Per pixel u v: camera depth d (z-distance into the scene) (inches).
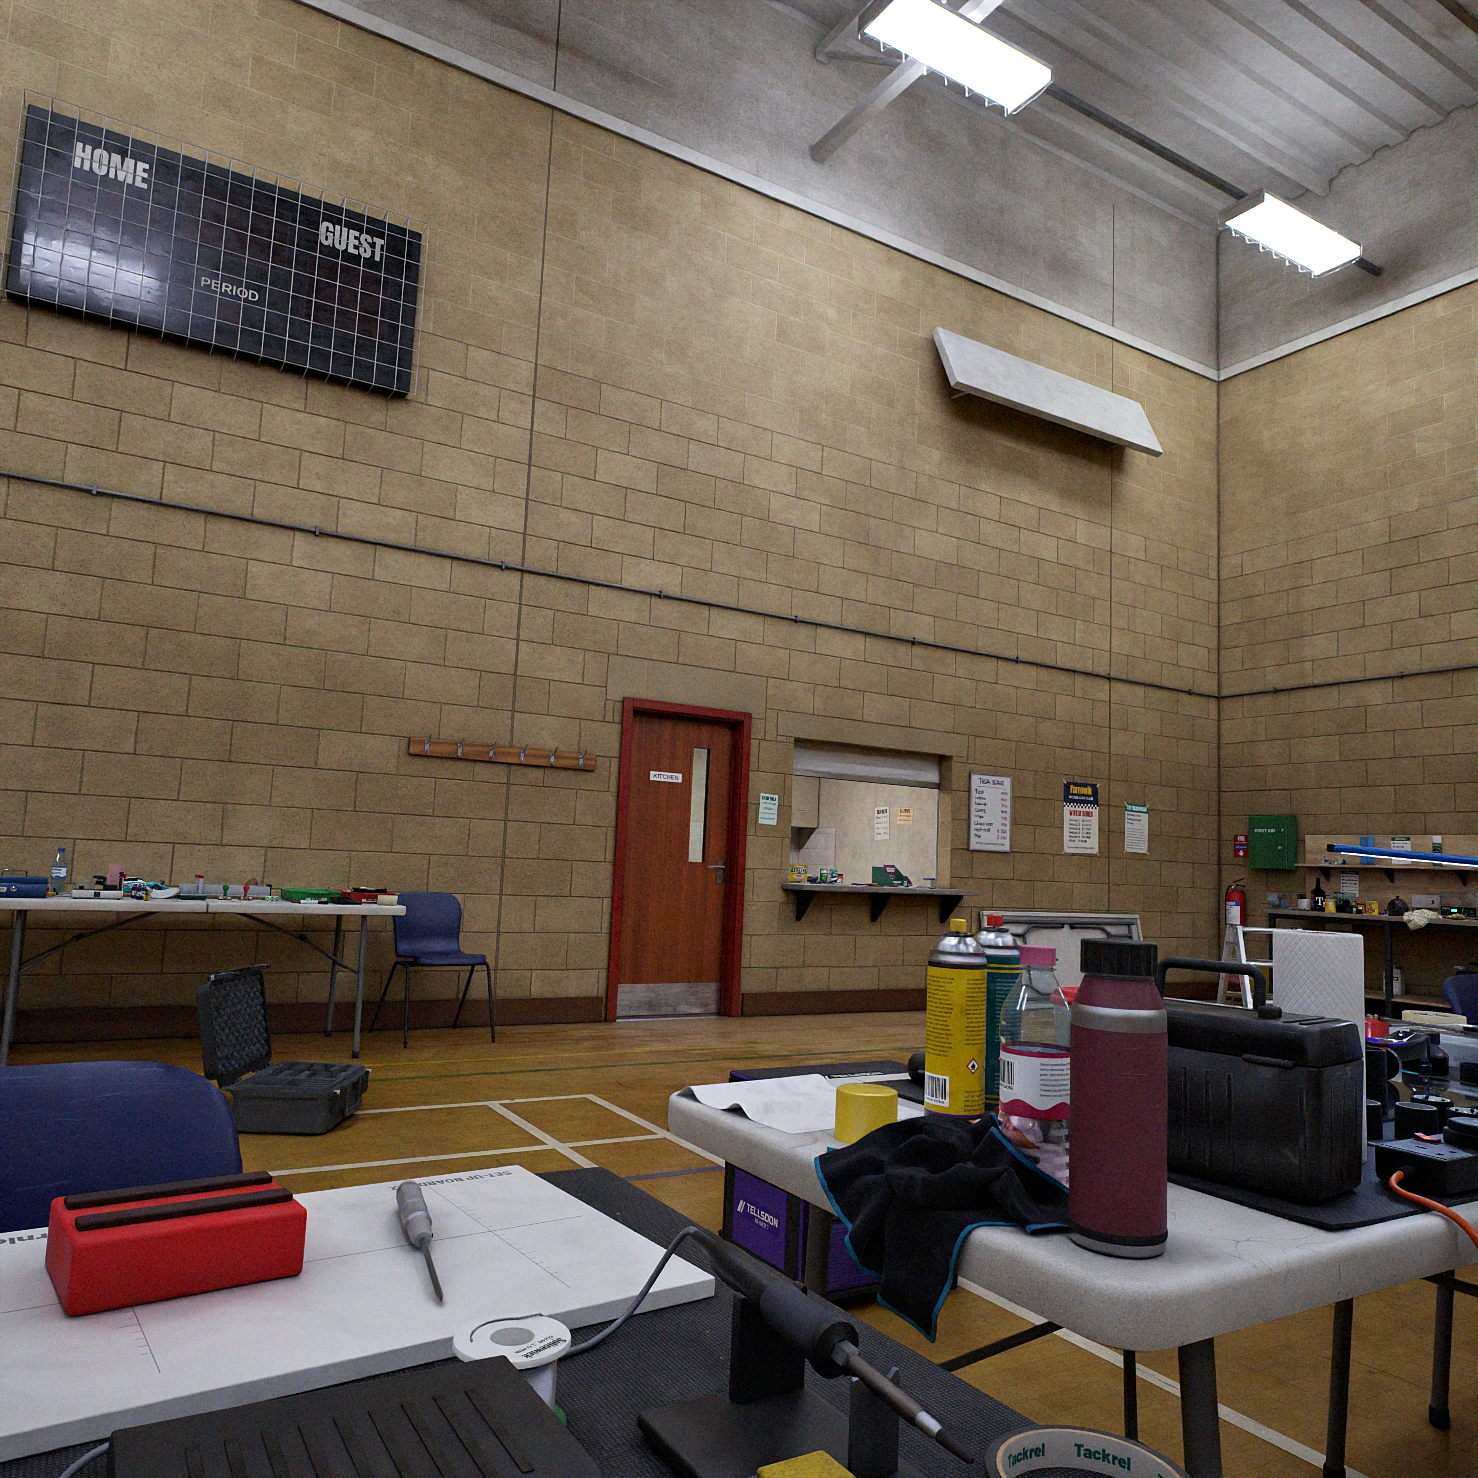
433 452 262.11
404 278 256.96
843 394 327.77
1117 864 375.05
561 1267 27.57
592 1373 22.98
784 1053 239.18
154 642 228.75
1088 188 391.83
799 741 318.41
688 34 308.14
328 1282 25.96
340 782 245.90
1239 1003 385.62
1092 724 373.55
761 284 315.10
